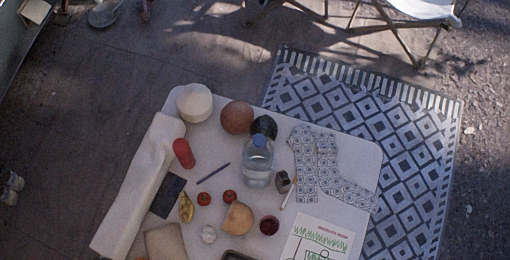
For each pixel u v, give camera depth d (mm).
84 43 2409
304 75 2309
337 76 2306
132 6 2528
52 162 2086
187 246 1257
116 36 2427
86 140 2142
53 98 2251
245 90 2270
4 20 1724
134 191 1228
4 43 1781
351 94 2260
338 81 2291
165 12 2502
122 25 2464
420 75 2326
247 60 2353
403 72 2332
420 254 1891
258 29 2446
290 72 2313
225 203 1317
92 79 2300
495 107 2240
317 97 2250
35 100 2244
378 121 2194
